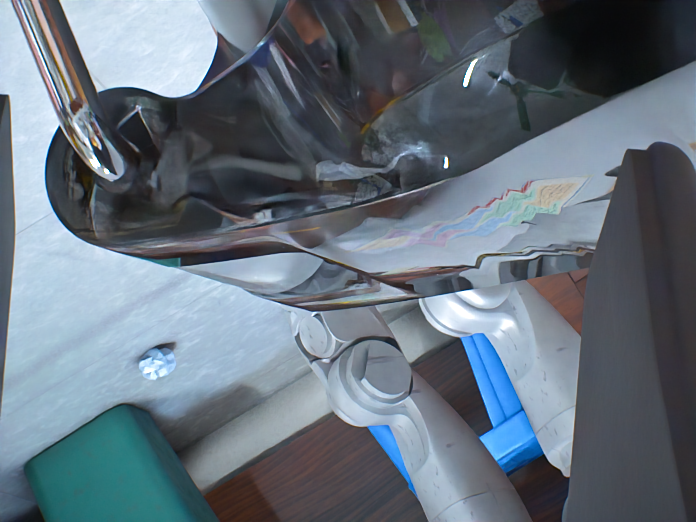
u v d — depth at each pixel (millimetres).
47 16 133
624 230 91
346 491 3445
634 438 86
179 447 3498
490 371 2985
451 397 3463
